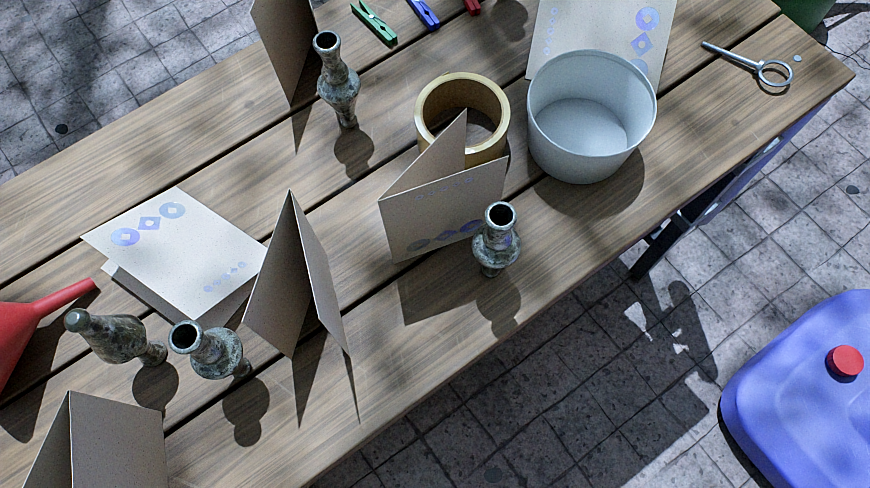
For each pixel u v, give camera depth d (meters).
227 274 0.557
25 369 0.556
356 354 0.554
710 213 1.007
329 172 0.624
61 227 0.607
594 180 0.603
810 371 1.068
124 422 0.469
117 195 0.619
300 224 0.460
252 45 0.685
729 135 0.628
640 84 0.582
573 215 0.599
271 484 0.515
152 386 0.547
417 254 0.584
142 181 0.624
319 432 0.529
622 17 0.638
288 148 0.635
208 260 0.563
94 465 0.415
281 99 0.658
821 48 0.666
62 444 0.415
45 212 0.614
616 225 0.594
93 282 0.572
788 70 0.644
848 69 0.655
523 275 0.578
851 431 1.024
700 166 0.616
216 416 0.536
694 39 0.674
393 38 0.674
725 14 0.686
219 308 0.572
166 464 0.522
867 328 1.093
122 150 0.639
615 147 0.623
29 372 0.555
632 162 0.619
